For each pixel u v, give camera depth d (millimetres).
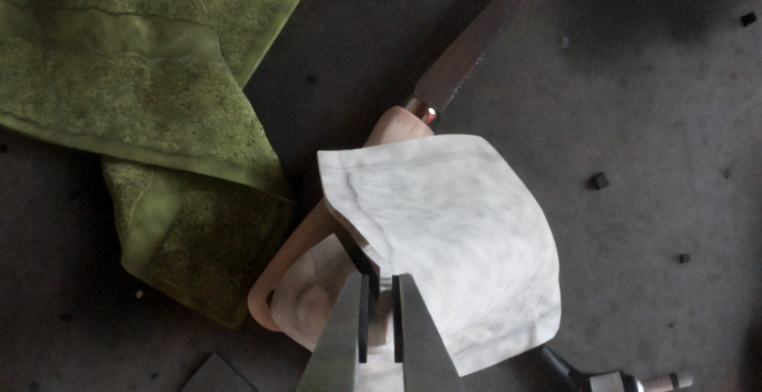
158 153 275
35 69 300
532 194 277
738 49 268
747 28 267
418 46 285
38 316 303
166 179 283
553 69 278
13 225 306
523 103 279
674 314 269
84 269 300
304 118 290
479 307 209
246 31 289
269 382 288
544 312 269
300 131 290
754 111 266
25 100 298
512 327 271
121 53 283
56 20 288
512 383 276
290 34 291
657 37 272
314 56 290
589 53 275
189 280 286
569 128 276
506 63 280
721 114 268
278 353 288
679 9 271
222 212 287
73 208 301
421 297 155
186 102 275
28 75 301
